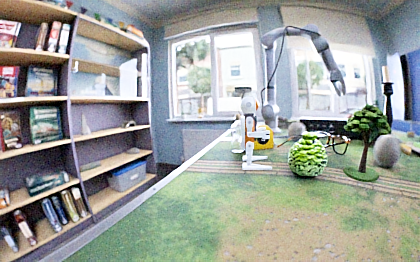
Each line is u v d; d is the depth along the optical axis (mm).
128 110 1974
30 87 630
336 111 1606
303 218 119
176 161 2545
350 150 296
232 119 2030
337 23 1252
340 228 87
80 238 88
